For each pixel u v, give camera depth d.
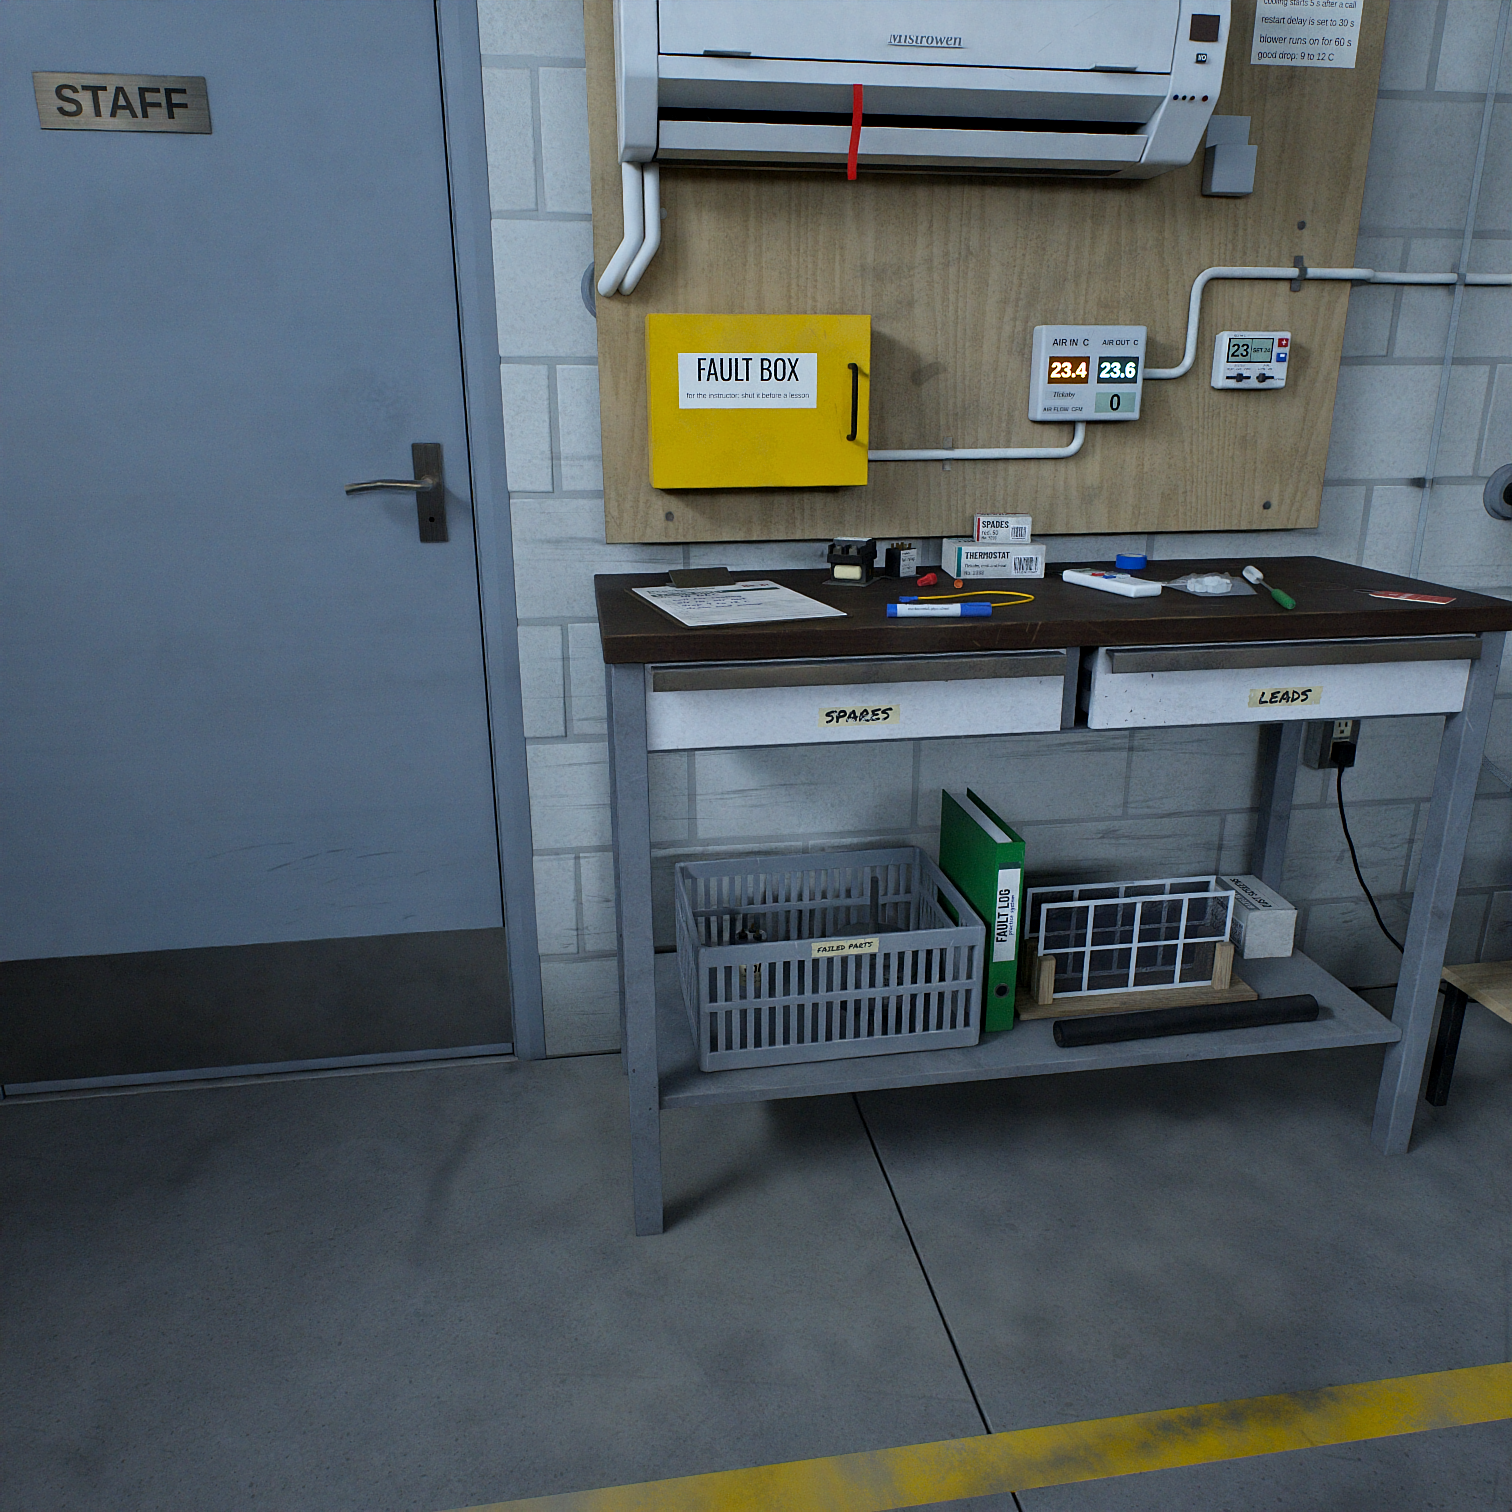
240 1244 1.685
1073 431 1.894
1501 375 2.042
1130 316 1.854
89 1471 1.333
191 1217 1.740
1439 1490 1.307
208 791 1.925
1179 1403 1.419
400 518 1.845
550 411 1.819
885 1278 1.618
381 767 1.957
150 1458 1.349
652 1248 1.676
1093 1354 1.491
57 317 1.690
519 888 2.041
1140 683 1.571
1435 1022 2.263
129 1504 1.294
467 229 1.725
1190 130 1.629
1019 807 2.146
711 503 1.839
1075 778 2.146
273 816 1.953
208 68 1.629
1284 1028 1.820
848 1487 1.312
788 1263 1.646
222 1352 1.497
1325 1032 1.808
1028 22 1.519
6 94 1.602
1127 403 1.848
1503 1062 2.129
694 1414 1.405
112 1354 1.494
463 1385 1.447
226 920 1.994
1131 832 2.198
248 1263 1.649
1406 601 1.621
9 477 1.742
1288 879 2.282
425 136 1.694
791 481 1.752
